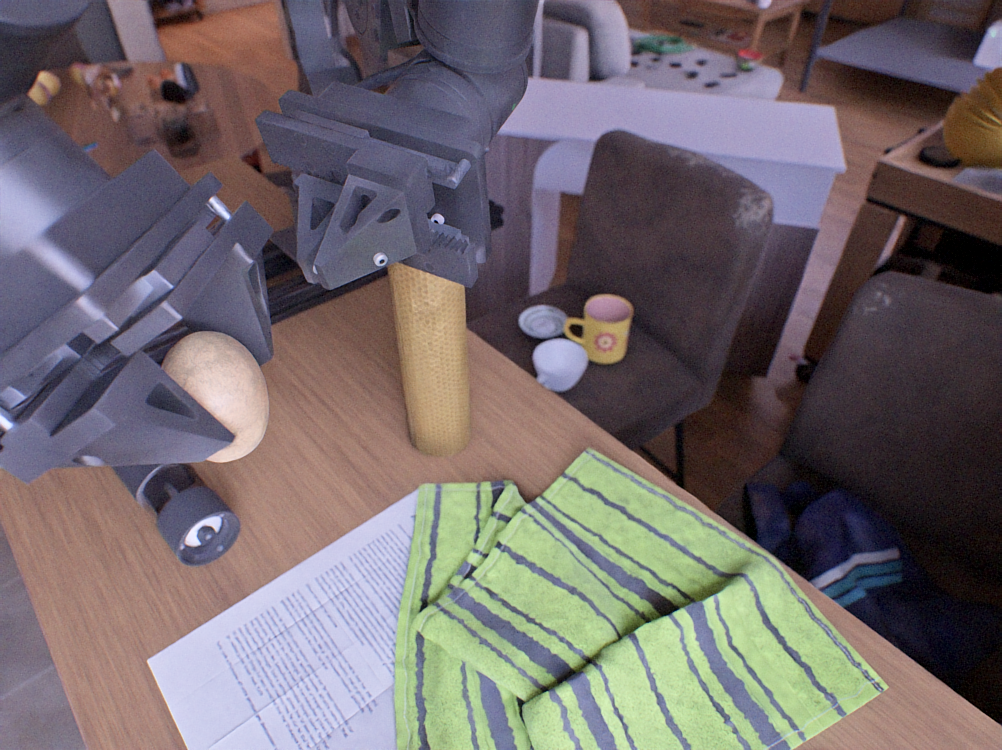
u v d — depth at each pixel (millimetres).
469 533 546
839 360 973
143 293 213
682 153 1184
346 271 302
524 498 578
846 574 861
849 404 990
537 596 487
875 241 1817
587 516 558
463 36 309
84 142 1872
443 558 529
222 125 1955
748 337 2103
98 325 196
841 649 473
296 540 548
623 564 525
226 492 584
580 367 1207
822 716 440
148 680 464
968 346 865
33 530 556
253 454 616
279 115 306
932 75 3761
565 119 1935
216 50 4908
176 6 5271
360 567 528
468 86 332
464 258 319
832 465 1054
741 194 1077
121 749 432
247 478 596
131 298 207
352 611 501
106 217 209
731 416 2126
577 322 1225
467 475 597
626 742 417
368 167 284
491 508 564
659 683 448
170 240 224
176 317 210
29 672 1536
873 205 1785
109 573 526
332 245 291
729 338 1201
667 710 440
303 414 654
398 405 663
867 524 916
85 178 213
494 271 2219
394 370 701
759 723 437
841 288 1954
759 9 4097
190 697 455
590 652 450
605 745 410
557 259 2807
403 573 524
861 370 960
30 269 188
